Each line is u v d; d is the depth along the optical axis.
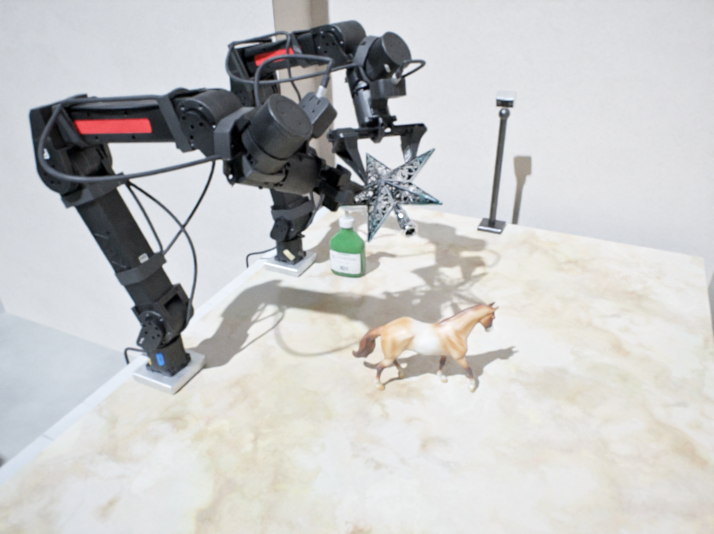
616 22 1.172
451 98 1.401
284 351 0.984
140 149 1.712
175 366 0.907
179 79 1.517
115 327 2.265
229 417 0.850
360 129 0.870
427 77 1.401
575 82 1.260
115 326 2.261
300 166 0.696
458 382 0.907
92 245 2.062
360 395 0.885
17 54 1.747
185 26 1.427
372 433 0.817
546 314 1.065
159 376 0.908
